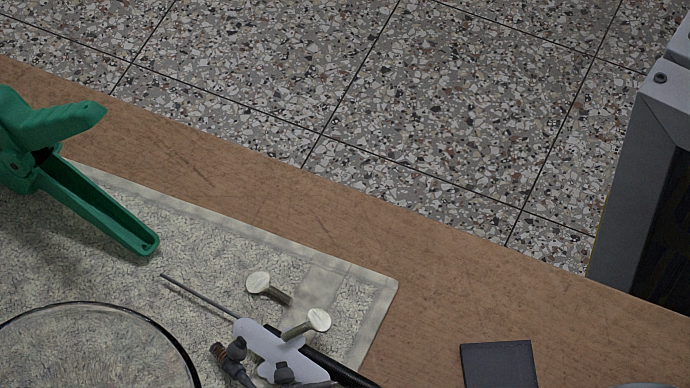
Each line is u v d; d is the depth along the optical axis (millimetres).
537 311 1059
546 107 2287
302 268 1069
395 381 1026
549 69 2328
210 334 1038
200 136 1135
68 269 1063
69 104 997
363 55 2334
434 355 1038
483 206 2184
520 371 1025
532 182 2210
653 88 1203
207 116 2261
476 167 2222
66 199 1063
